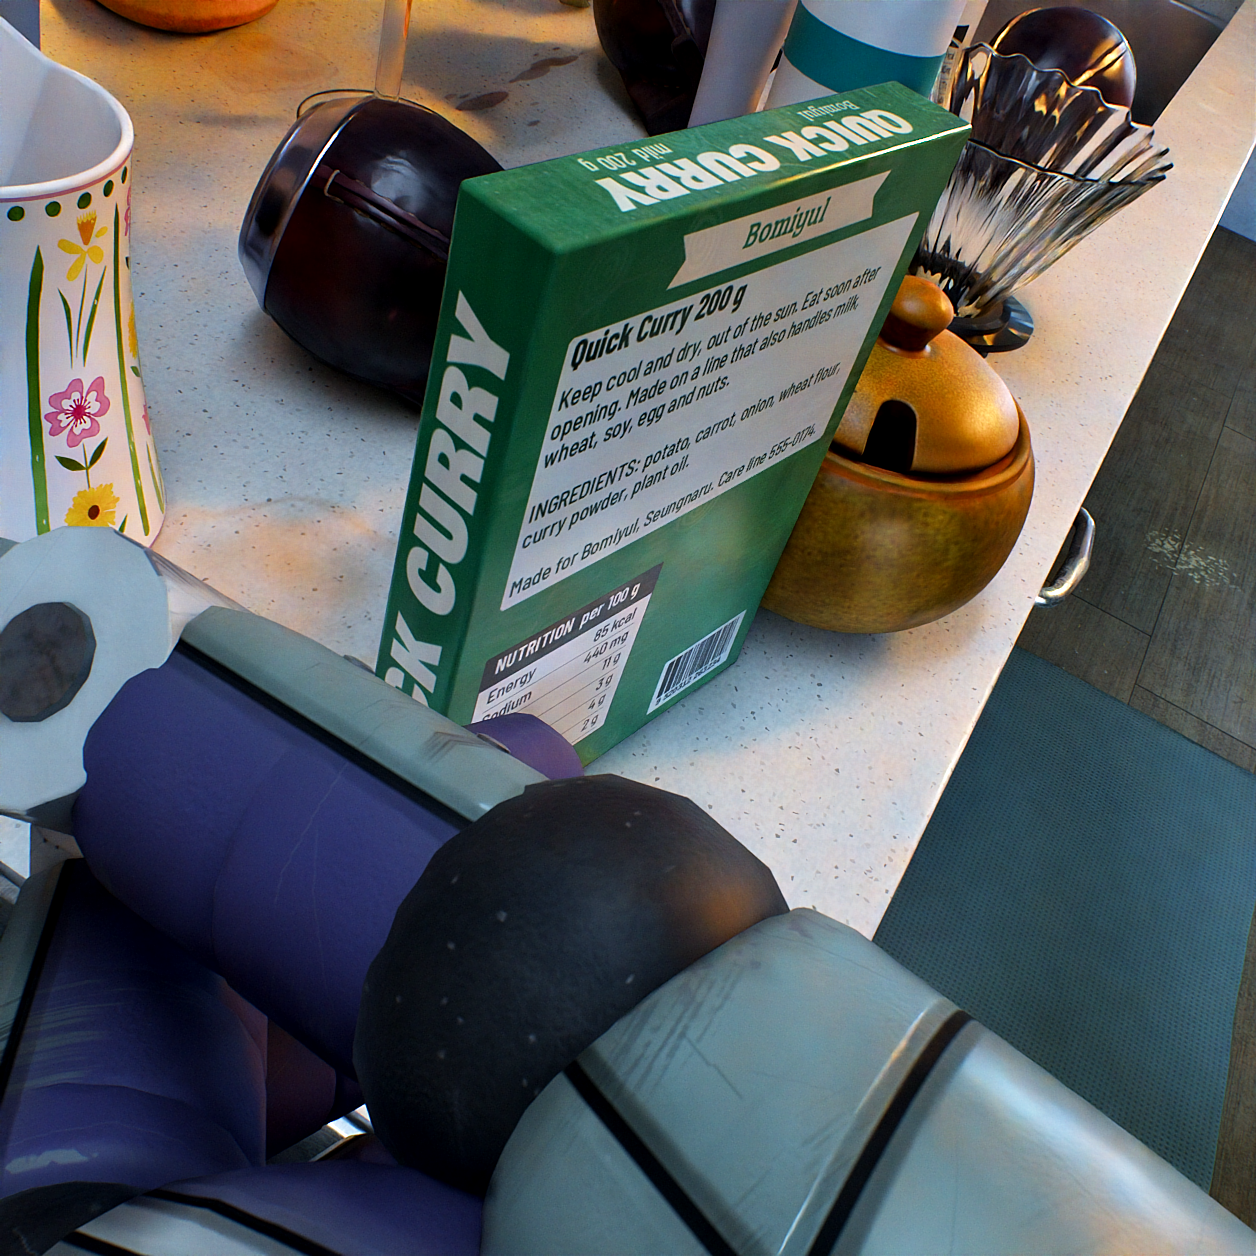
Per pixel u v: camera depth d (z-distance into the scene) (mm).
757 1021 52
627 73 646
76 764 69
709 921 57
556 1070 54
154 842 66
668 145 227
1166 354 2719
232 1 577
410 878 61
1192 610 2062
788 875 334
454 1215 55
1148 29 1310
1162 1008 1467
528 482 226
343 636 352
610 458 244
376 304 383
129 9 565
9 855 281
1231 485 2388
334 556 373
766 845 339
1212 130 897
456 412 220
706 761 354
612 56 648
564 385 216
